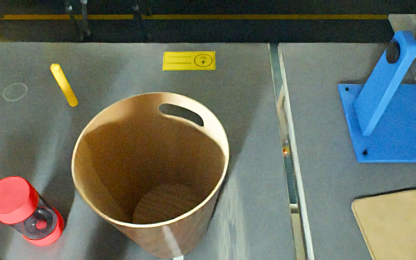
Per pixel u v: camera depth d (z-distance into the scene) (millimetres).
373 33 2363
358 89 945
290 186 1722
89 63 1017
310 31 2376
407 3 2549
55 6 2537
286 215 754
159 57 1030
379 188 790
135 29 2391
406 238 722
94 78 983
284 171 818
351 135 862
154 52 1042
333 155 839
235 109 919
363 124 852
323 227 739
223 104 929
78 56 1033
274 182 799
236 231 735
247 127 886
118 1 2569
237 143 859
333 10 2505
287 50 1046
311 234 731
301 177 809
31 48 1053
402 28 776
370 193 783
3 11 2505
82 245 719
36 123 895
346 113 899
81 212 759
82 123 895
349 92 939
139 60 1023
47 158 836
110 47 1055
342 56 1031
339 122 895
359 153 831
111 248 715
